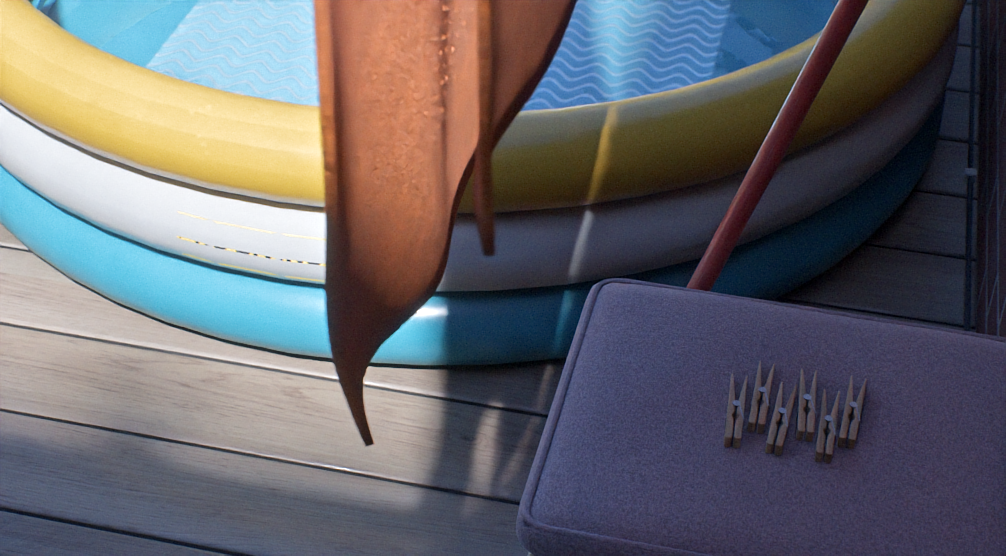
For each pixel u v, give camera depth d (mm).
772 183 1915
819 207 1990
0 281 2081
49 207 2031
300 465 1828
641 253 1864
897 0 2023
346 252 790
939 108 2288
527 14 755
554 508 1155
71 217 2010
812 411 1214
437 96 847
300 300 1898
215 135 1788
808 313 1331
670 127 1803
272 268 1859
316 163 1766
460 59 943
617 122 1795
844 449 1196
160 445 1846
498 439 1862
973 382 1256
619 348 1284
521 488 1800
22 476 1804
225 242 1854
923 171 2222
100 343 1988
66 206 1964
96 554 1714
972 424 1217
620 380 1253
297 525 1751
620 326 1308
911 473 1177
